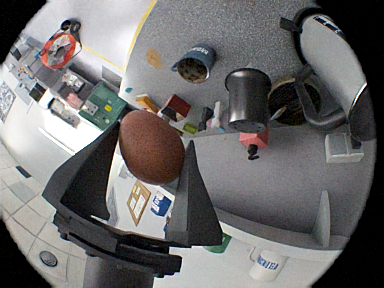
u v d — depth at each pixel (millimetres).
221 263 251
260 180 352
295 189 230
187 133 819
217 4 116
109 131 81
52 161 1730
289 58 147
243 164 446
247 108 185
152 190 920
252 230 171
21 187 634
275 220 230
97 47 1167
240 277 165
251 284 118
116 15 647
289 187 251
